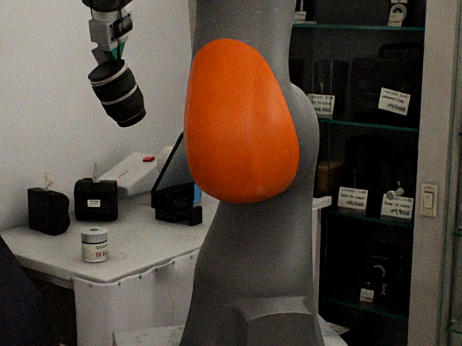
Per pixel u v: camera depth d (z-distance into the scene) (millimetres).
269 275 1104
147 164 1939
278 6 1049
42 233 1743
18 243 1671
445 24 1926
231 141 1015
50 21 1834
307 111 1100
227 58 1031
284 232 1137
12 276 1497
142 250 1628
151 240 1696
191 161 1053
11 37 1752
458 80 1974
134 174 1908
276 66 1039
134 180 1881
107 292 1458
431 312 2077
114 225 1806
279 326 1061
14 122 1771
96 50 1509
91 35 1456
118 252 1615
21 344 1435
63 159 1887
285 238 1133
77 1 1894
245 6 1037
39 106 1823
